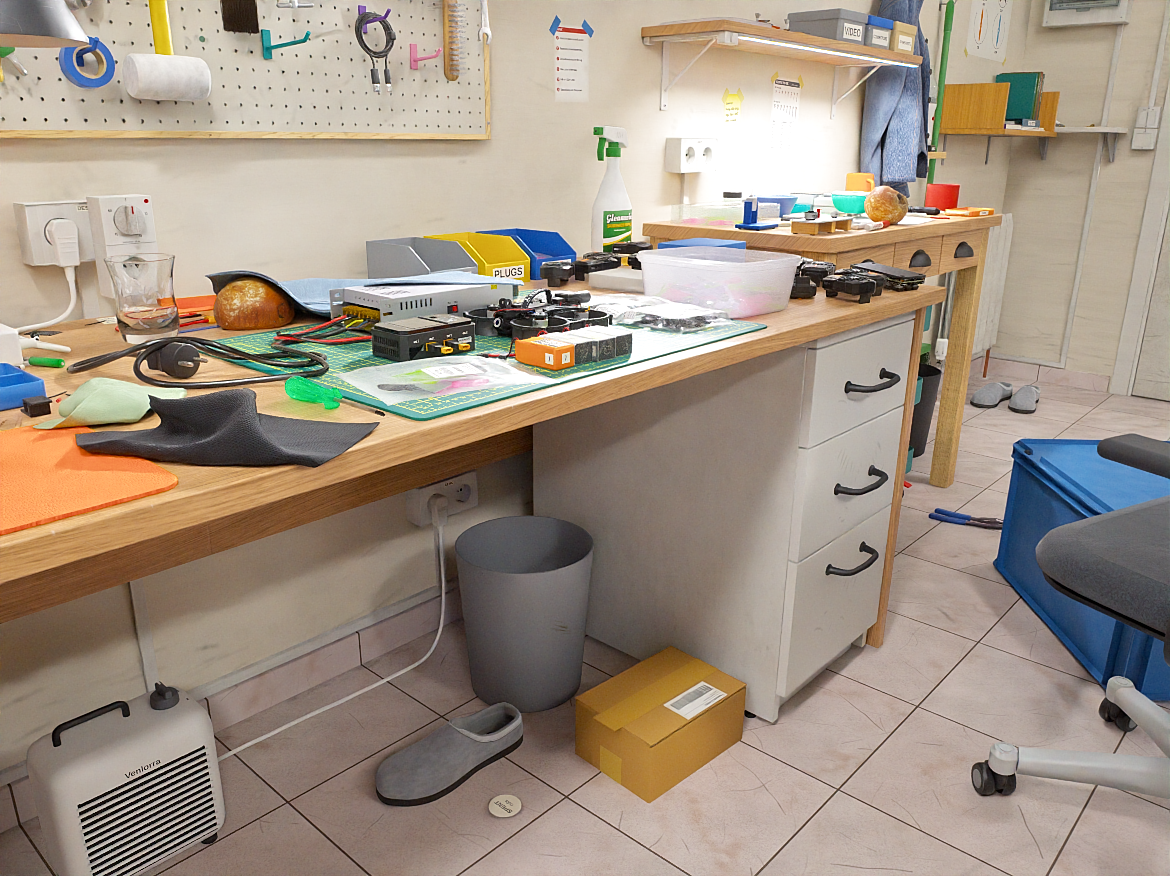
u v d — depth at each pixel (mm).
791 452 1427
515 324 1087
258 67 1347
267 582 1586
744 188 2409
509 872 1267
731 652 1606
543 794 1421
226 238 1395
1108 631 1704
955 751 1527
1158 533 1268
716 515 1558
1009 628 1920
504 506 1992
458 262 1536
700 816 1377
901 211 2079
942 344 3504
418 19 1532
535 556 1763
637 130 2043
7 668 1292
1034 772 1361
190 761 1242
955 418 2634
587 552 1673
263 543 1562
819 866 1281
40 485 634
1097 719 1613
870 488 1515
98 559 1289
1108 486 1840
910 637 1883
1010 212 3885
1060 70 3631
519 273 1582
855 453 1543
